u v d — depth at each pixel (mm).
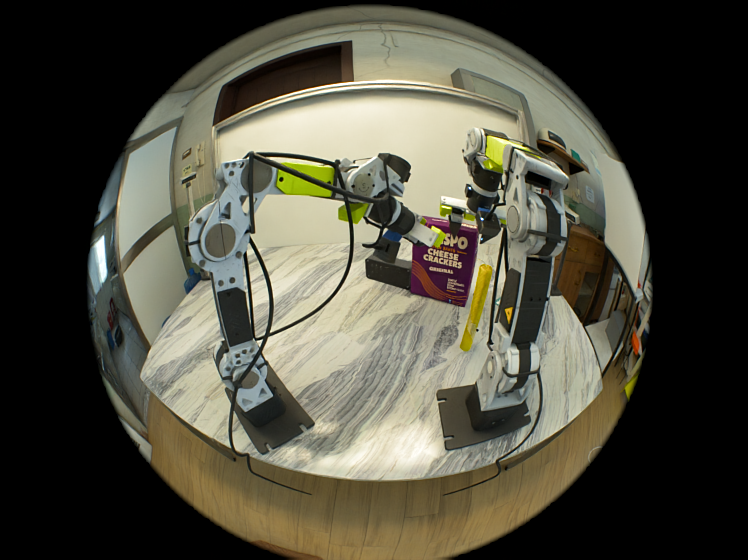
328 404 388
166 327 549
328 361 477
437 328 544
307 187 255
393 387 416
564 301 575
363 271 788
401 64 783
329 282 740
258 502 493
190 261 1656
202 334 538
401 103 660
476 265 795
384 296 665
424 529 390
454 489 620
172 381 372
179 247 1501
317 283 739
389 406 381
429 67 769
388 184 324
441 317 576
